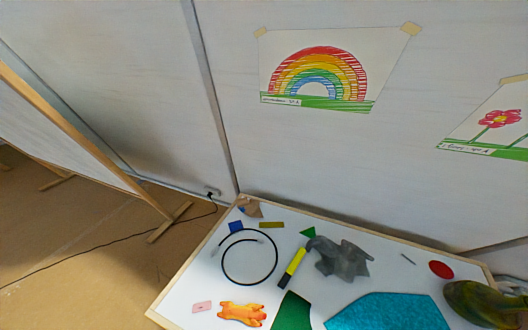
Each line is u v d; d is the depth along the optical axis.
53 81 0.905
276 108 0.538
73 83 0.850
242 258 0.678
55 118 0.579
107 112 0.946
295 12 0.351
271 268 0.647
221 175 1.020
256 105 0.557
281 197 0.957
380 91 0.401
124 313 0.894
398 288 0.589
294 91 0.475
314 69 0.416
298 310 0.542
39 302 0.939
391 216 0.733
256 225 0.792
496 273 0.767
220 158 0.880
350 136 0.518
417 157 0.491
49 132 0.742
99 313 0.897
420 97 0.383
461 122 0.390
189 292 0.592
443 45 0.312
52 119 0.577
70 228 1.298
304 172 0.722
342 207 0.815
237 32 0.417
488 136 0.391
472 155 0.434
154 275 1.033
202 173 1.095
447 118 0.394
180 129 0.815
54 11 0.566
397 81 0.376
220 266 0.656
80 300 0.943
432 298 0.565
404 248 0.695
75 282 1.012
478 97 0.348
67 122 0.608
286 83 0.466
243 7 0.376
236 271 0.641
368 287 0.593
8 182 1.728
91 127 1.185
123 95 0.776
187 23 0.438
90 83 0.798
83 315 0.892
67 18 0.568
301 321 0.522
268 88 0.496
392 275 0.620
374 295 0.571
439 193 0.556
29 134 0.904
